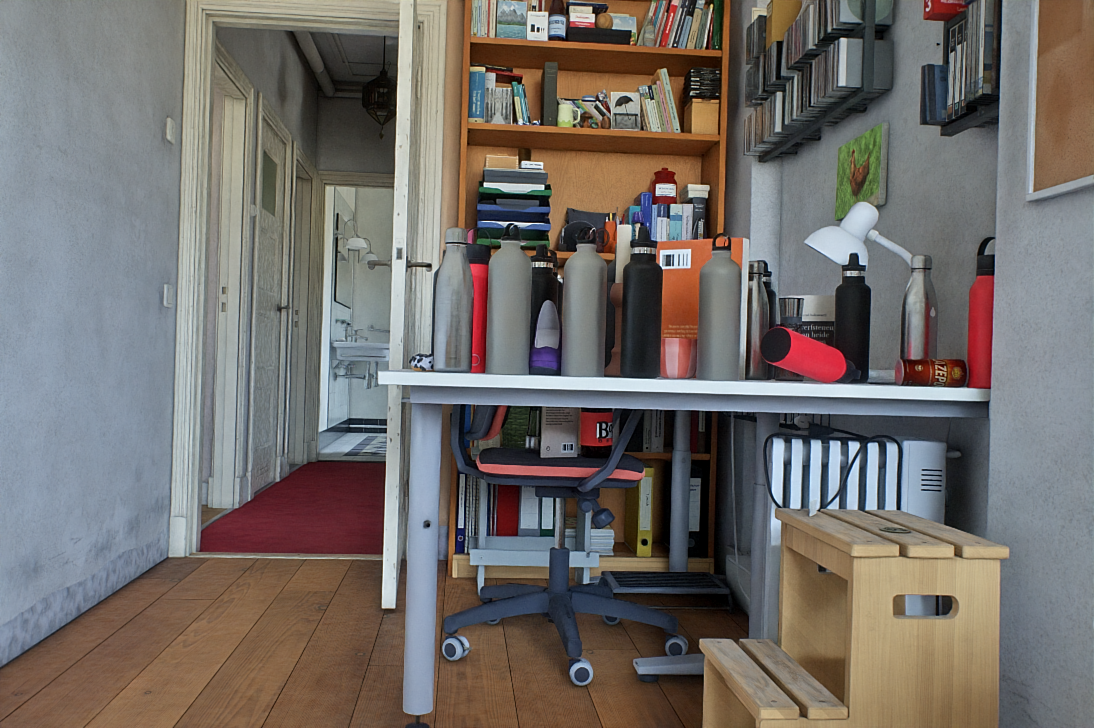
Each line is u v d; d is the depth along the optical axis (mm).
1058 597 1527
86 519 2855
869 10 2530
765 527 2254
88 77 2770
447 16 3782
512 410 3462
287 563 3630
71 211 2679
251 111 4964
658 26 3618
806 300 2287
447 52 3782
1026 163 1650
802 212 3215
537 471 2430
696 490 3559
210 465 5011
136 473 3287
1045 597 1560
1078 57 1499
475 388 1799
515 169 3447
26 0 2371
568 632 2384
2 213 2281
